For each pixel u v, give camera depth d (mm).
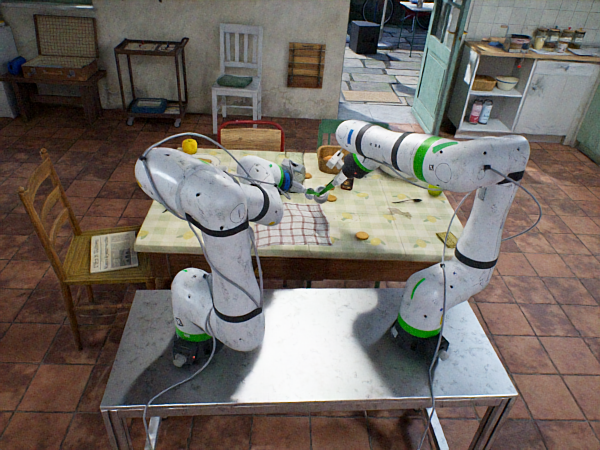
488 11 4373
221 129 2561
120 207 3280
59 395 2008
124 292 2569
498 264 2978
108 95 4763
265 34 4458
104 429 1890
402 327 1407
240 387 1273
